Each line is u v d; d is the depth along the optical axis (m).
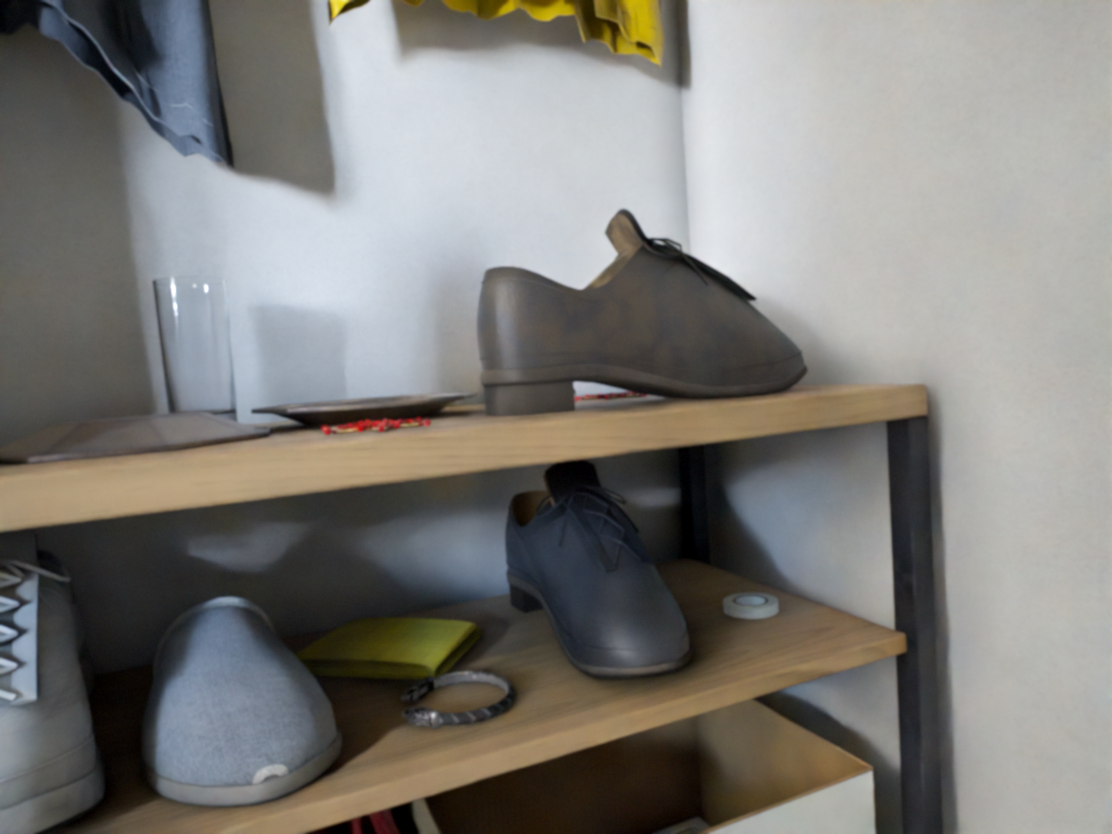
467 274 0.766
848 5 0.639
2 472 0.358
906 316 0.615
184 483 0.369
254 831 0.397
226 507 0.680
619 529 0.591
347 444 0.401
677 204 0.867
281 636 0.703
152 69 0.588
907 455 0.575
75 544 0.633
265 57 0.682
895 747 0.666
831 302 0.687
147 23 0.577
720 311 0.562
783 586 0.782
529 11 0.730
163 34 0.582
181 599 0.667
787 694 0.791
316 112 0.701
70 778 0.395
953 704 0.607
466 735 0.475
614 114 0.830
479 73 0.765
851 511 0.688
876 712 0.682
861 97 0.636
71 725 0.406
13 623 0.431
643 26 0.765
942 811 0.627
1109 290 0.476
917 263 0.601
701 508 0.852
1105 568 0.493
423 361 0.750
